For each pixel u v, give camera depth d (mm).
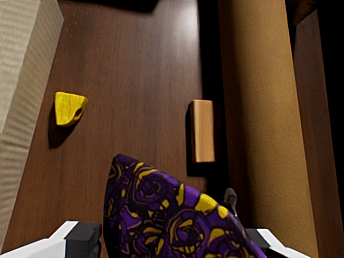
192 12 331
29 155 245
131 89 287
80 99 245
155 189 83
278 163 220
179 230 77
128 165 90
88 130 265
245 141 237
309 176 322
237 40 260
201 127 278
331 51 784
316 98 353
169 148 283
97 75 280
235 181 244
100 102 275
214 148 276
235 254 70
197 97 306
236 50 260
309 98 350
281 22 257
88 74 278
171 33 316
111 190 93
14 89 192
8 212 222
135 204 85
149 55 302
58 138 256
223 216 73
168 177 83
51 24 248
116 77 285
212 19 337
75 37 283
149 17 313
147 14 314
